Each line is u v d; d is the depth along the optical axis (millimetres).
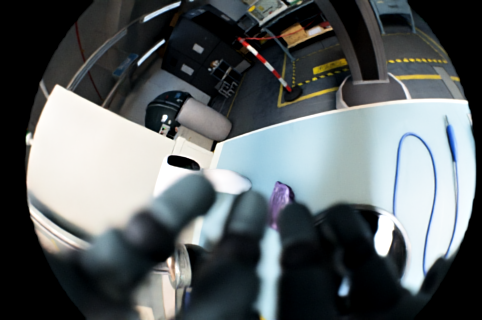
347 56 422
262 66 2353
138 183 301
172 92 2139
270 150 224
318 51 1230
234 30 2394
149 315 123
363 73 456
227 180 192
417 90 270
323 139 156
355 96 562
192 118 1745
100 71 852
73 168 124
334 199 122
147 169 325
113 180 240
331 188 129
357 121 123
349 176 117
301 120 194
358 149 116
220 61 2542
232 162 301
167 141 374
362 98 522
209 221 291
